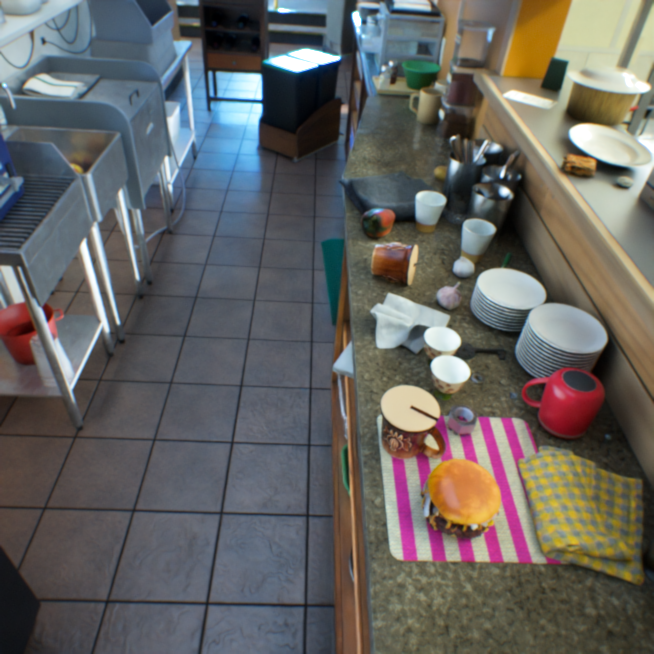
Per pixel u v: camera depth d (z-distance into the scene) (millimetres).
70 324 2256
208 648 1559
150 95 2592
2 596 1291
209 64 4600
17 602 1364
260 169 3992
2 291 2285
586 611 729
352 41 6090
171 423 2164
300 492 1964
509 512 832
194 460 2039
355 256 1358
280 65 3803
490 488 775
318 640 1593
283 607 1657
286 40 6744
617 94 1341
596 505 831
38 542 1763
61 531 1796
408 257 1214
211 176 3855
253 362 2456
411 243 1423
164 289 2825
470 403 1003
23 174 1898
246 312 2724
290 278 2970
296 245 3230
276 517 1883
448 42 2416
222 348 2513
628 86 1335
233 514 1884
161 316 2659
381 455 898
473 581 750
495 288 1173
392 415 845
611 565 763
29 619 1430
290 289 2894
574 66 2379
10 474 1946
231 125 4612
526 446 932
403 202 1526
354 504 1405
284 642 1583
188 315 2678
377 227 1394
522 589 746
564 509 805
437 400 1004
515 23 1600
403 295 1246
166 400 2256
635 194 1098
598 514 820
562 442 947
